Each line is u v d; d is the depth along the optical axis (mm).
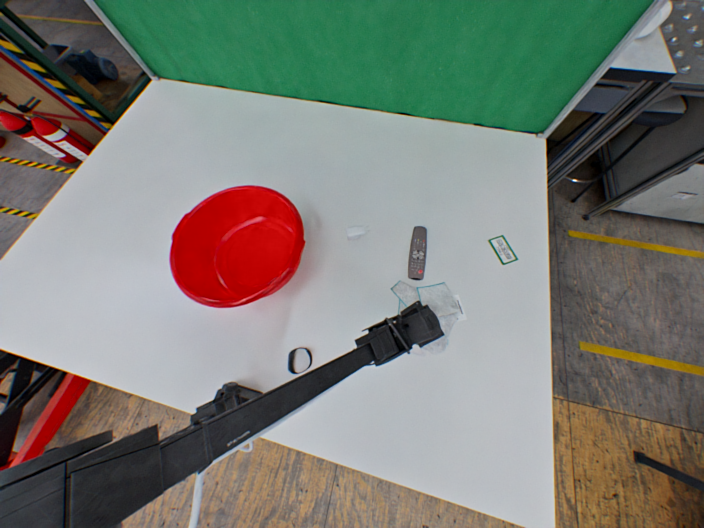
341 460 563
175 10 823
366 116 971
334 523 1076
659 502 1063
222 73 1001
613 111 942
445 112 922
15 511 120
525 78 752
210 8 788
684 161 1070
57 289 744
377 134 933
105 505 140
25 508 122
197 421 216
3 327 707
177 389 630
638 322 1338
